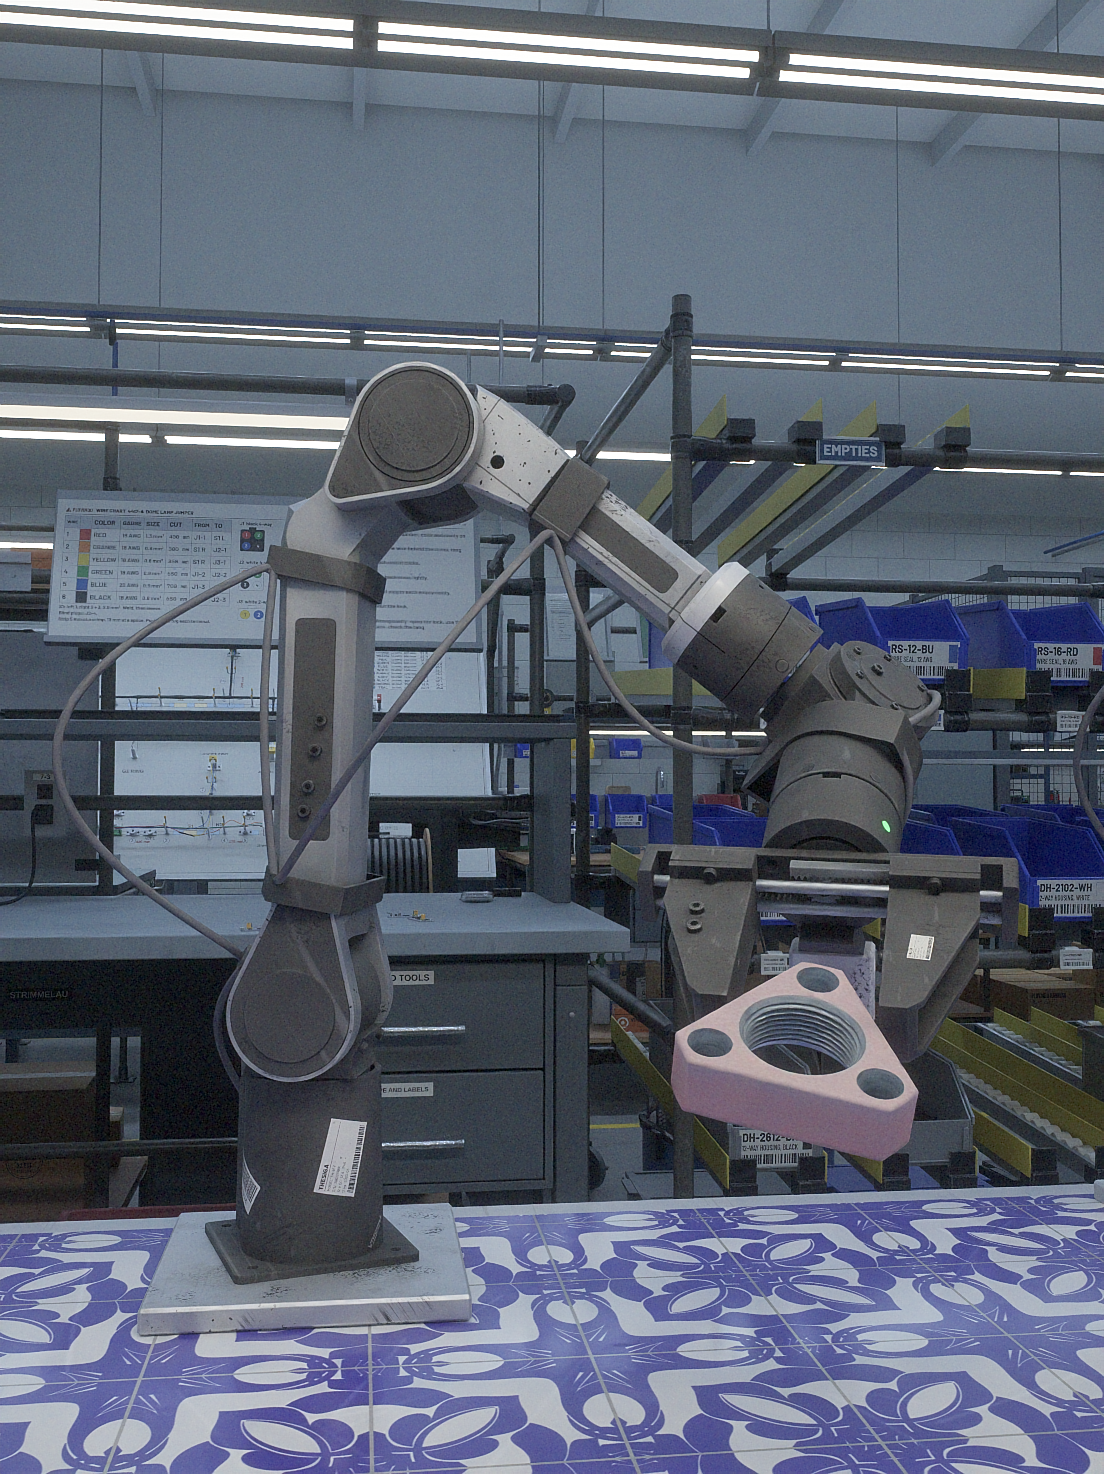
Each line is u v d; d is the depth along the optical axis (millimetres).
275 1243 678
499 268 10450
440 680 5213
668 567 684
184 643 2480
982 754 5563
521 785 10244
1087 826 2294
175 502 2577
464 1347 617
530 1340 625
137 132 10118
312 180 10281
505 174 10483
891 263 10882
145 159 10119
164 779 4855
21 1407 556
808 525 10624
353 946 740
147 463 10039
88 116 10074
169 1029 2876
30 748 2813
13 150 9992
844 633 2164
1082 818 2310
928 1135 2002
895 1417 548
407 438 674
